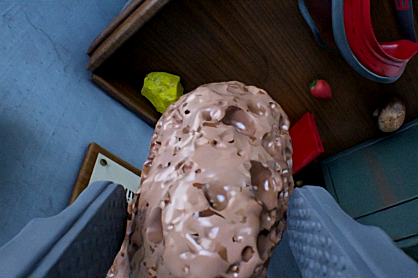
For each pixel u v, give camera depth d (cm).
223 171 9.4
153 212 9.5
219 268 8.0
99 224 8.1
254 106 12.6
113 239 9.2
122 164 29.8
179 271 8.0
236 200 9.0
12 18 27.2
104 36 31.8
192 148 10.5
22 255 5.5
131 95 35.1
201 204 8.7
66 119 27.8
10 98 23.8
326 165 45.8
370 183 39.3
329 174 44.6
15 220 20.0
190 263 8.0
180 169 10.0
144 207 10.5
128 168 30.2
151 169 11.8
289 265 50.4
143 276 9.0
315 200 8.9
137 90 36.4
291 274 49.6
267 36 31.4
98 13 39.1
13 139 22.5
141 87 37.1
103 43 31.1
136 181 30.2
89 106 30.9
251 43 32.2
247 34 31.4
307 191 9.7
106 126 31.6
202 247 8.0
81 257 6.7
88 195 8.8
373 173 39.8
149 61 34.2
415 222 32.6
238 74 35.3
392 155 39.2
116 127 32.8
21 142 23.0
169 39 32.0
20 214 20.5
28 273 5.1
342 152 45.1
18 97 24.4
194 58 33.8
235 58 33.7
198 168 9.5
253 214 8.9
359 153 43.0
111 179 27.7
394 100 35.5
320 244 7.3
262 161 10.4
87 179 25.6
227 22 30.4
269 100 12.8
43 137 24.9
